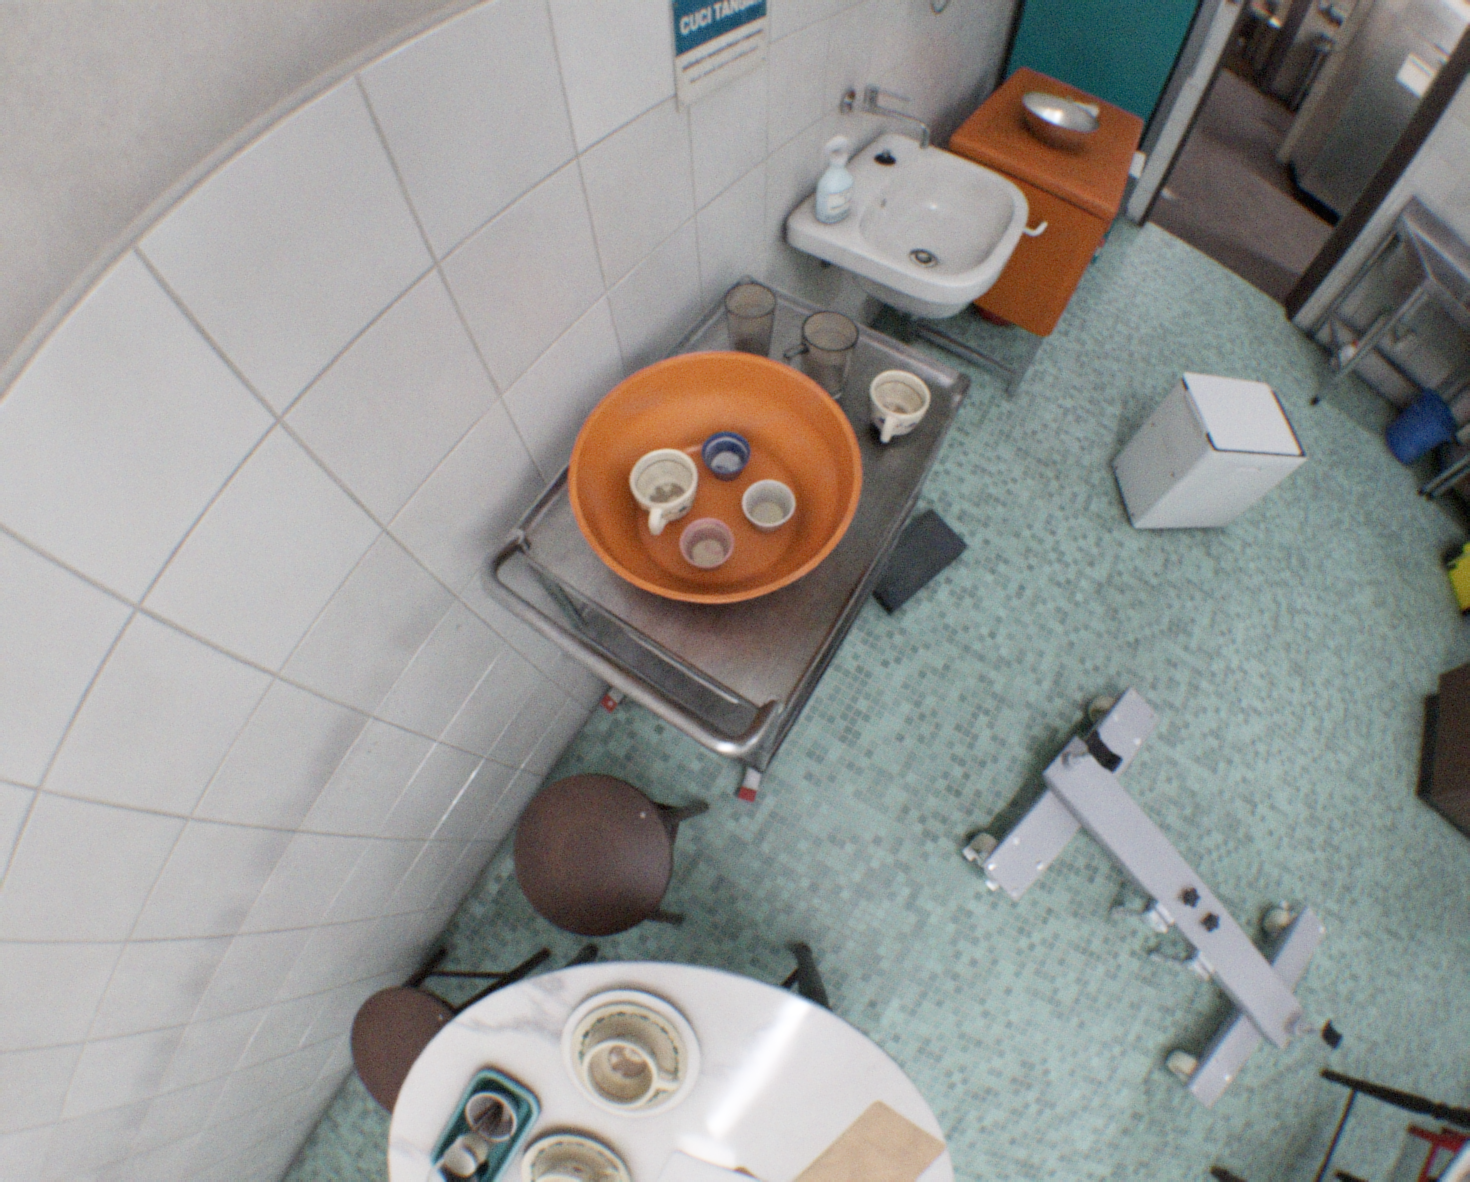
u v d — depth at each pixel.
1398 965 1.079
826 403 0.740
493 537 0.794
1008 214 1.128
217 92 0.228
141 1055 0.421
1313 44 3.183
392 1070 0.785
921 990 1.237
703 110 0.672
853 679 1.553
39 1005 0.269
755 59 0.682
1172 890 1.125
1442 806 1.200
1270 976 1.003
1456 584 1.620
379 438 0.532
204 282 0.297
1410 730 1.412
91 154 0.177
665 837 0.986
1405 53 1.473
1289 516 1.763
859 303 1.781
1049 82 1.504
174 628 0.391
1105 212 1.210
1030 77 1.516
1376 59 1.655
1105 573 1.670
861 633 1.602
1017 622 1.611
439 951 1.229
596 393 0.842
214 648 0.442
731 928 1.308
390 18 0.297
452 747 0.952
